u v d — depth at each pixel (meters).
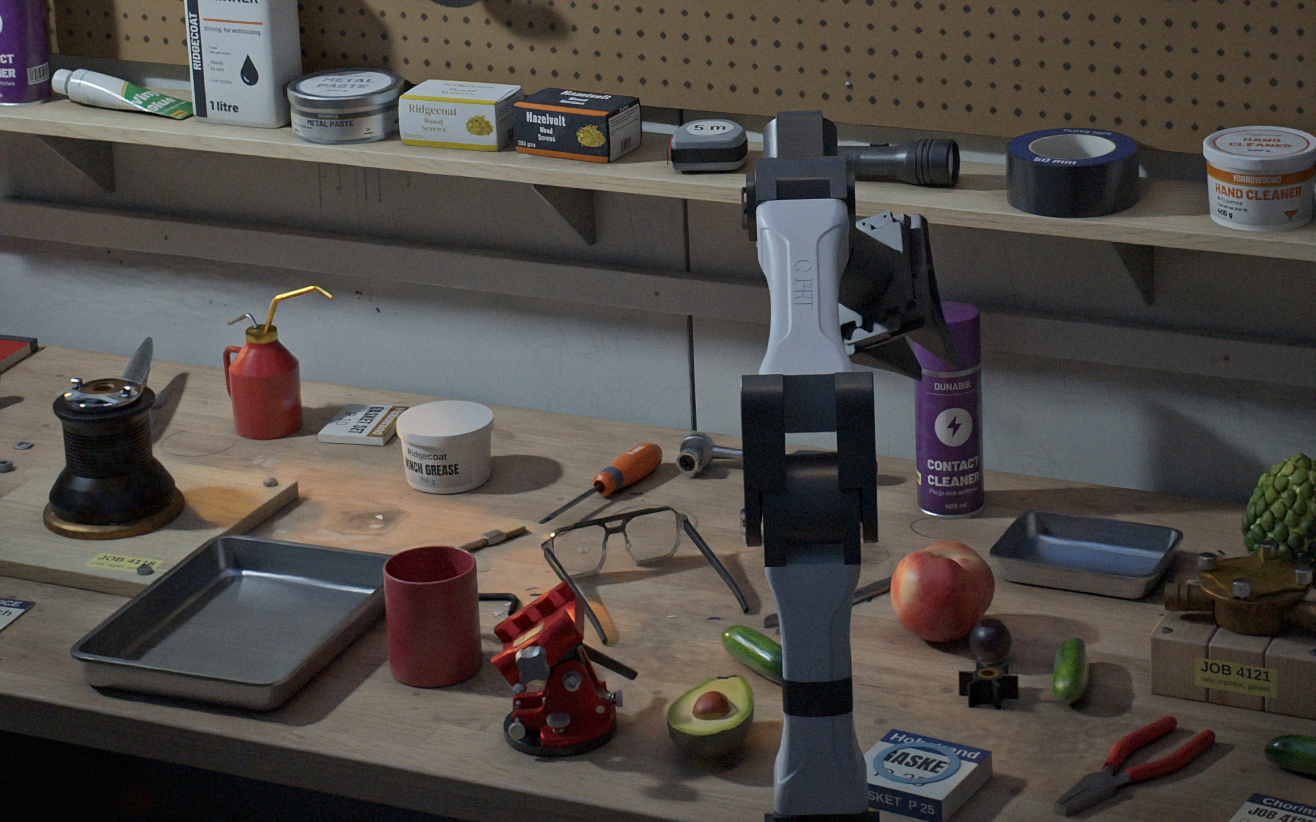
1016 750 2.595
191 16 3.320
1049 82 3.031
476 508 3.125
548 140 3.168
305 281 3.479
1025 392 3.147
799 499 2.151
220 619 2.896
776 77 3.152
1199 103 2.973
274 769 2.669
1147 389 3.091
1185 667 2.663
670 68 3.199
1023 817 2.488
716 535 3.038
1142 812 2.488
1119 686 2.699
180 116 3.361
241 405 3.320
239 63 3.308
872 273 2.420
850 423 2.136
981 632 2.735
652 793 2.550
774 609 2.874
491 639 2.837
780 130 2.401
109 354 3.594
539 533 3.060
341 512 3.129
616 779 2.575
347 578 2.953
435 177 3.376
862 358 2.469
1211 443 3.077
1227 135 2.915
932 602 2.752
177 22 3.438
